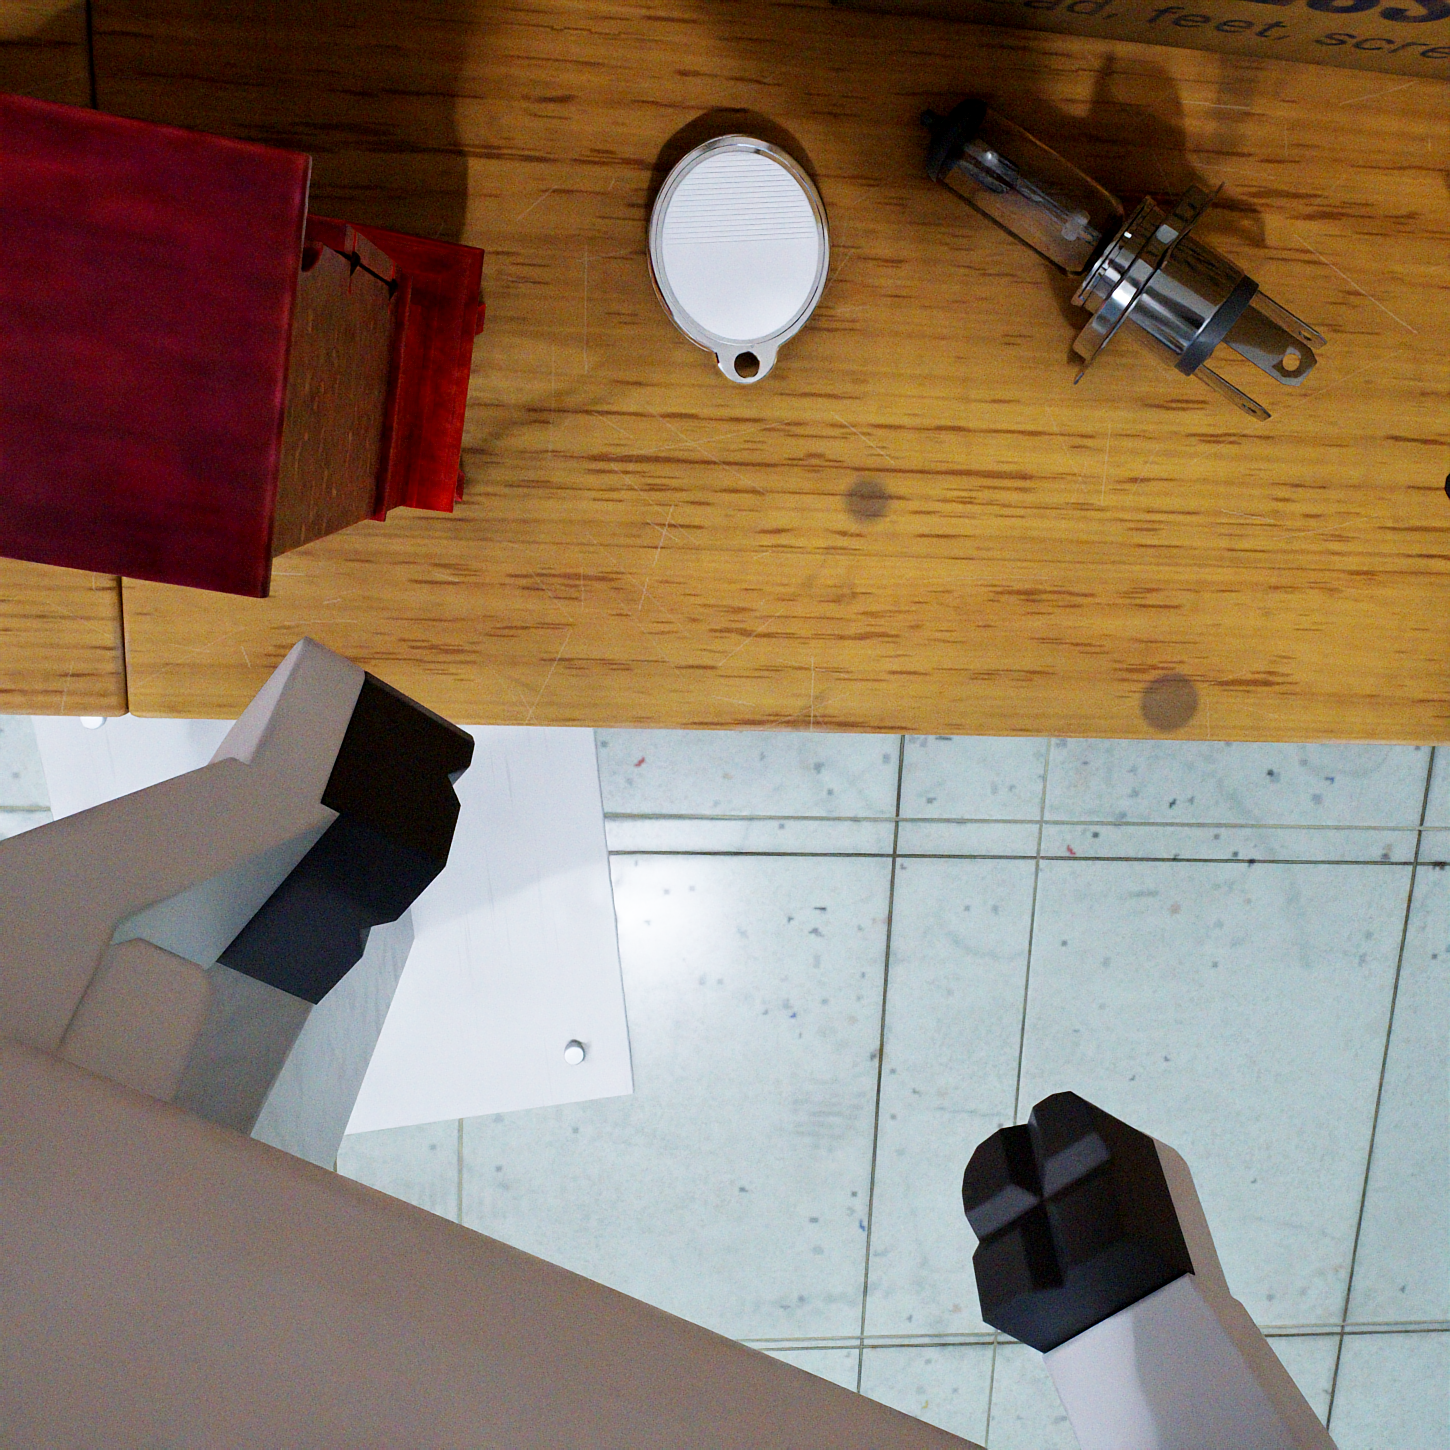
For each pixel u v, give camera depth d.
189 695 0.294
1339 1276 1.388
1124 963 1.286
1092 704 0.317
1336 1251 1.381
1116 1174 0.126
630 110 0.279
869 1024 1.272
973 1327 1.354
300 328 0.129
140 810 0.078
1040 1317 0.128
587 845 1.191
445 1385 0.058
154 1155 0.057
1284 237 0.299
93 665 0.291
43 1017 0.065
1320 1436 0.118
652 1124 1.269
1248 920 1.290
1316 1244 1.377
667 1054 1.256
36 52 0.265
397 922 1.117
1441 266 0.304
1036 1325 0.129
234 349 0.108
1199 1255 0.126
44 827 0.072
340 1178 0.063
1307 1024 1.321
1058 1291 0.125
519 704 0.303
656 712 0.306
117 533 0.110
